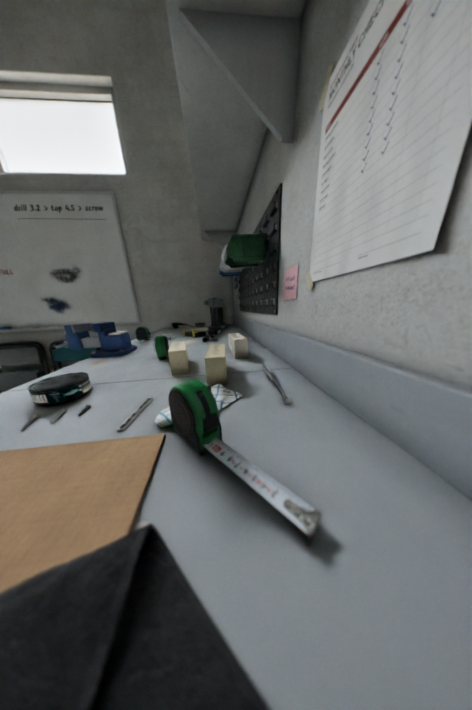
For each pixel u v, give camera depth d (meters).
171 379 0.395
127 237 1.412
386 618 0.086
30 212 1.294
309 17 0.299
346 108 0.235
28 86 1.153
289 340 0.432
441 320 0.157
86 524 0.126
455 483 0.140
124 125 1.214
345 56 0.230
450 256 0.148
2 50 1.063
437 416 0.149
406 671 0.073
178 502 0.142
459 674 0.072
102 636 0.078
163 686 0.072
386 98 0.185
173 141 1.265
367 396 0.217
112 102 1.213
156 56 1.132
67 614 0.081
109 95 1.204
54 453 0.193
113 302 1.533
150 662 0.076
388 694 0.069
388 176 0.189
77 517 0.131
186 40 0.332
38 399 0.297
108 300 1.524
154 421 0.248
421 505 0.132
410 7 0.159
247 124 0.490
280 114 0.349
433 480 0.149
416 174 0.164
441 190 0.147
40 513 0.135
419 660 0.075
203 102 0.433
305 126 0.333
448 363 0.154
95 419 0.259
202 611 0.089
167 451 0.194
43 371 1.560
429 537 0.114
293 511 0.124
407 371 0.175
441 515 0.125
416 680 0.072
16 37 1.054
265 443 0.198
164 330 1.370
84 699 0.066
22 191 1.251
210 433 0.185
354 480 0.152
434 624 0.084
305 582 0.098
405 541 0.113
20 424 0.256
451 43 0.136
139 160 1.278
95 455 0.187
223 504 0.139
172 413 0.204
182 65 0.365
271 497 0.134
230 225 1.091
